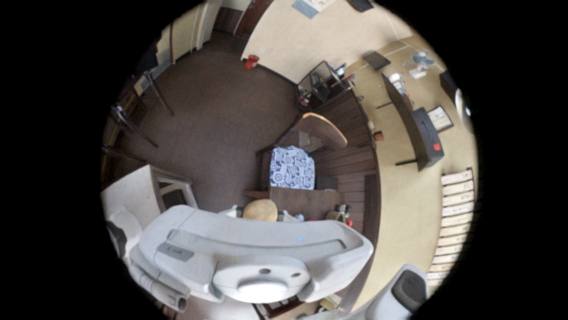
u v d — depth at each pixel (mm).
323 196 534
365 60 710
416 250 262
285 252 60
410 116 335
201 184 715
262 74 1296
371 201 769
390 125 671
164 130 497
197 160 715
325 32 564
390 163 676
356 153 1006
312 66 1247
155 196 156
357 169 973
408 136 515
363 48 620
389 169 680
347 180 1056
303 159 793
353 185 984
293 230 87
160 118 449
